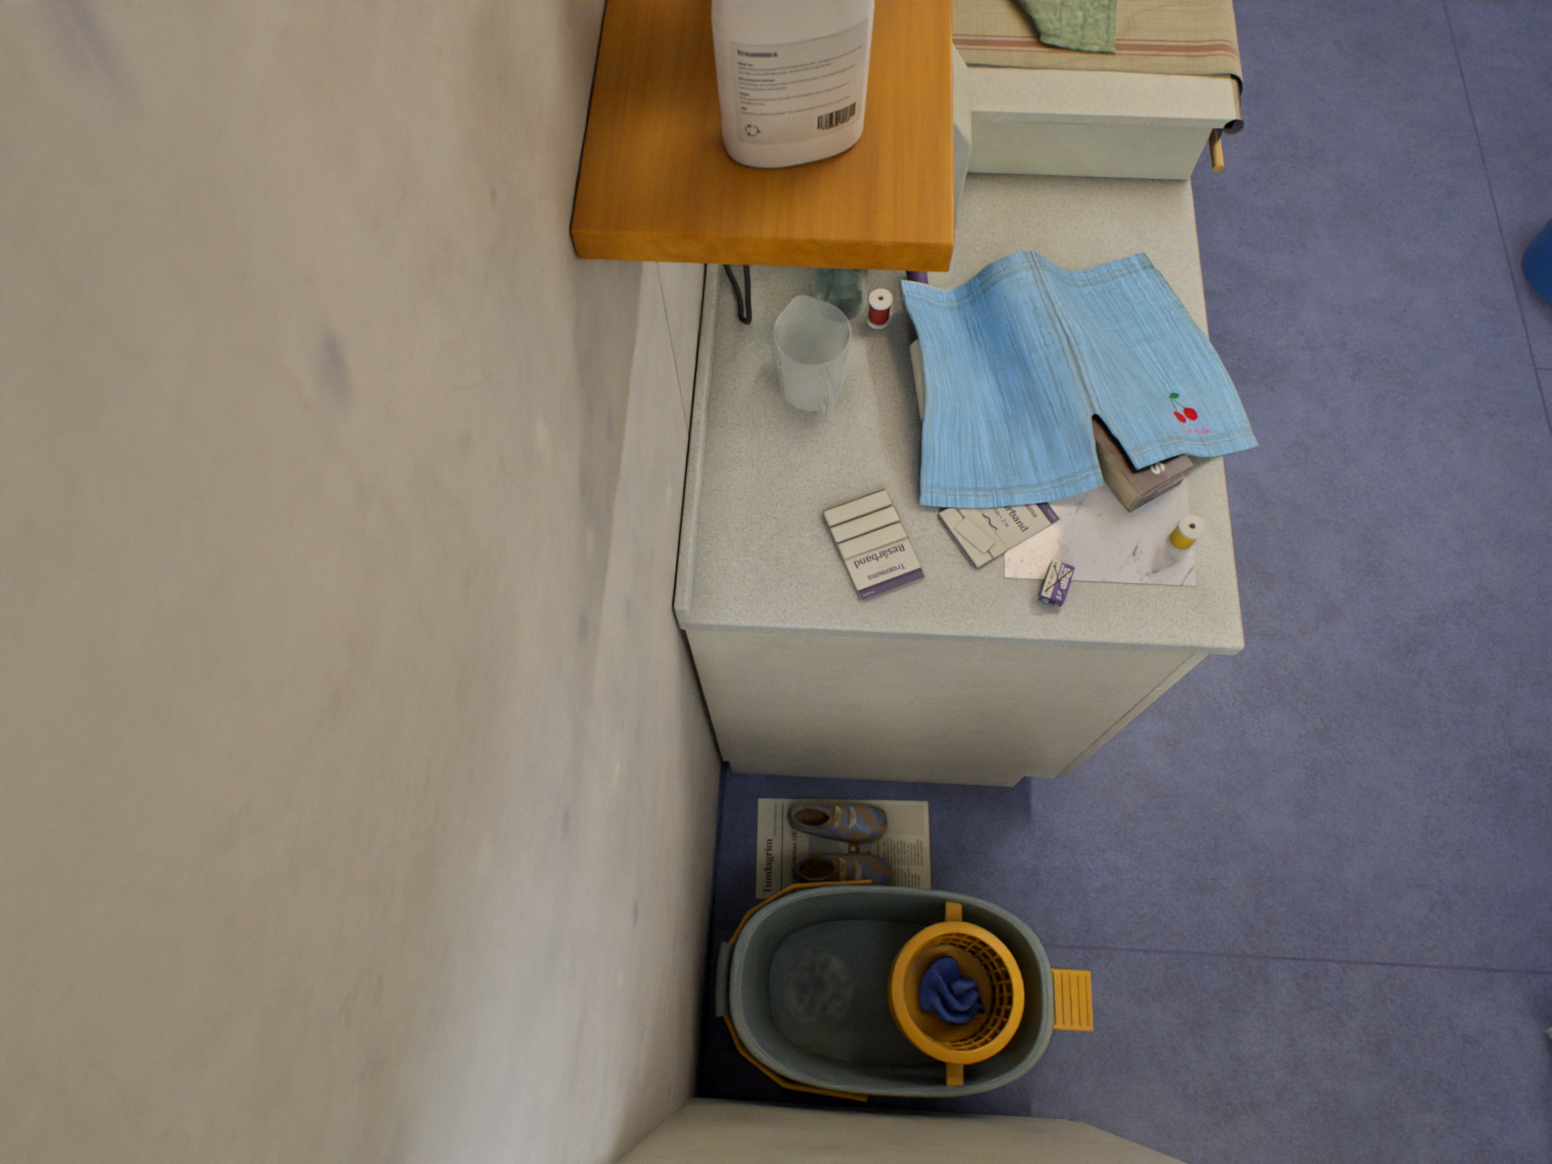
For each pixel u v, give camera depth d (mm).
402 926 400
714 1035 1735
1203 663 1963
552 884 638
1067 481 1193
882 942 1781
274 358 288
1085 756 1641
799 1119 1355
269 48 278
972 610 1154
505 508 507
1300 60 2515
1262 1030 1731
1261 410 2162
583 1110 764
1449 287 2270
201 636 259
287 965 311
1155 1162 1121
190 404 251
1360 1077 1704
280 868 304
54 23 202
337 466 328
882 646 1197
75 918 219
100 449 220
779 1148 1063
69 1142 220
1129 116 1280
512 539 521
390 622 375
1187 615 1150
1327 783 1879
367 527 352
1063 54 1314
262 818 293
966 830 1854
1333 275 2284
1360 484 2097
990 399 1248
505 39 475
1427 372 2192
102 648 223
